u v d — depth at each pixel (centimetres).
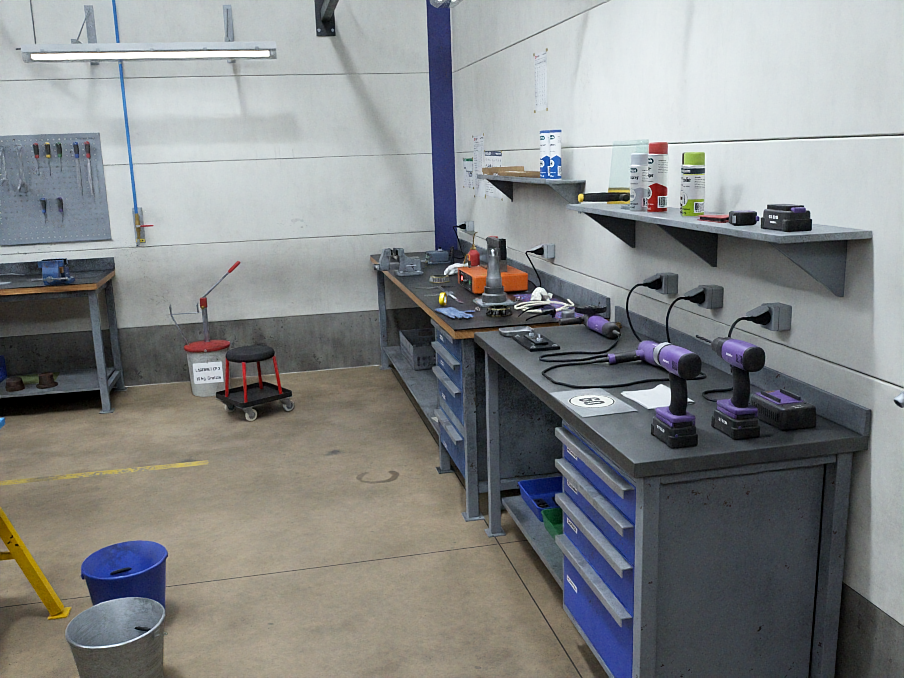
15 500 421.8
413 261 528.3
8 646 292.0
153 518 395.3
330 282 649.9
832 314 224.7
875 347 209.3
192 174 612.1
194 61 596.6
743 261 265.5
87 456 483.1
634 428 225.1
